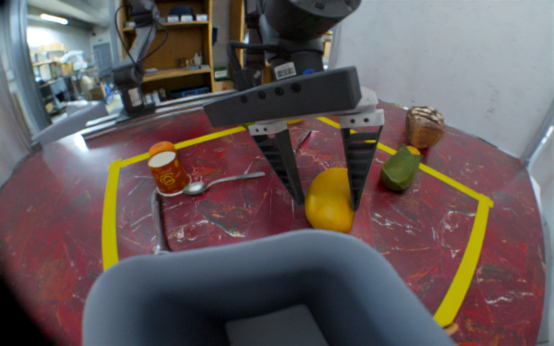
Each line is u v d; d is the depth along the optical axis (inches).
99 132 12.91
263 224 8.51
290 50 5.51
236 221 8.41
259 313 4.38
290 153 8.48
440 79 24.56
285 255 2.80
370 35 30.01
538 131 14.28
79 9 63.94
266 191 10.60
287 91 4.21
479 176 13.53
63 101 87.10
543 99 13.14
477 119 22.07
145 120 16.52
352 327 2.41
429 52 23.57
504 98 18.01
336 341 2.93
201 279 2.22
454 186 12.16
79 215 5.50
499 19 13.95
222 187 10.38
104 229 5.61
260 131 7.86
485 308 3.93
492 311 3.65
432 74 25.05
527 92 14.86
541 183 11.83
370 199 10.74
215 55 57.73
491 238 7.58
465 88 21.59
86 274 3.17
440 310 4.48
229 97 4.91
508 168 15.17
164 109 17.87
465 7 16.47
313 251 2.94
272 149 8.51
